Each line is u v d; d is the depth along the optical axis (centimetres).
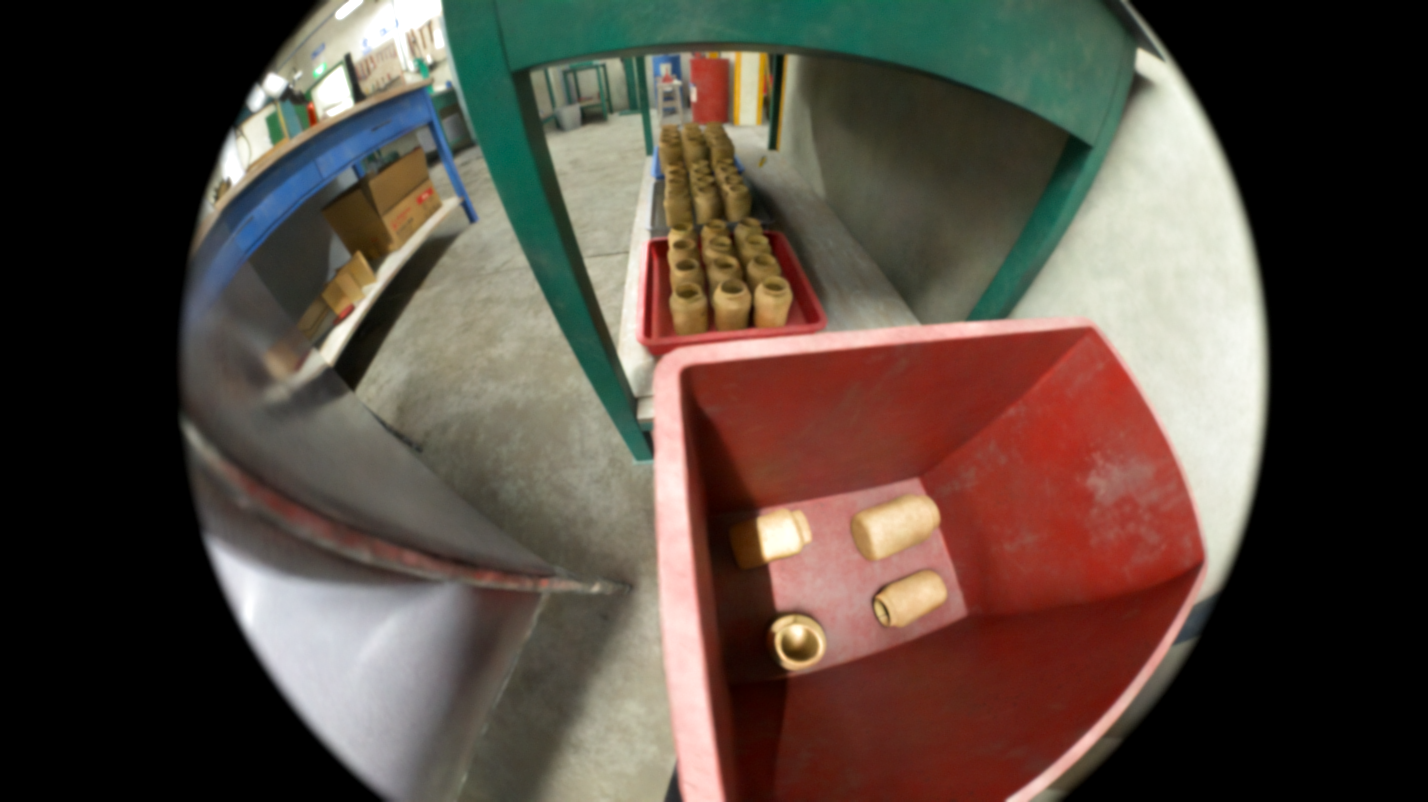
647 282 64.1
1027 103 16.6
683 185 79.9
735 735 22.0
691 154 100.6
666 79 222.8
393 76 197.4
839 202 98.8
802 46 15.3
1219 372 10.1
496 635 16.8
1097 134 16.8
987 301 40.6
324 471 7.7
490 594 16.7
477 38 11.4
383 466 15.0
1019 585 32.1
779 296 52.4
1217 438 9.9
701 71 211.6
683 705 9.4
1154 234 17.1
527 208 21.6
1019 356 25.8
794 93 115.2
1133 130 14.6
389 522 9.9
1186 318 14.6
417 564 10.9
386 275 85.5
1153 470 15.6
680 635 11.2
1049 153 29.2
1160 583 10.8
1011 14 10.7
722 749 10.8
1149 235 17.9
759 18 13.8
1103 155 18.5
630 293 68.3
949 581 46.2
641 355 57.2
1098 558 20.6
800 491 50.8
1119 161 18.7
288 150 29.7
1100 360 22.9
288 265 67.9
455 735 10.9
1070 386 27.1
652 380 53.7
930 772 9.3
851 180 88.6
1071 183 22.9
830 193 103.9
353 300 76.8
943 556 49.2
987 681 17.9
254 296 12.2
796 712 25.6
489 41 11.8
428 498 17.2
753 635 43.4
